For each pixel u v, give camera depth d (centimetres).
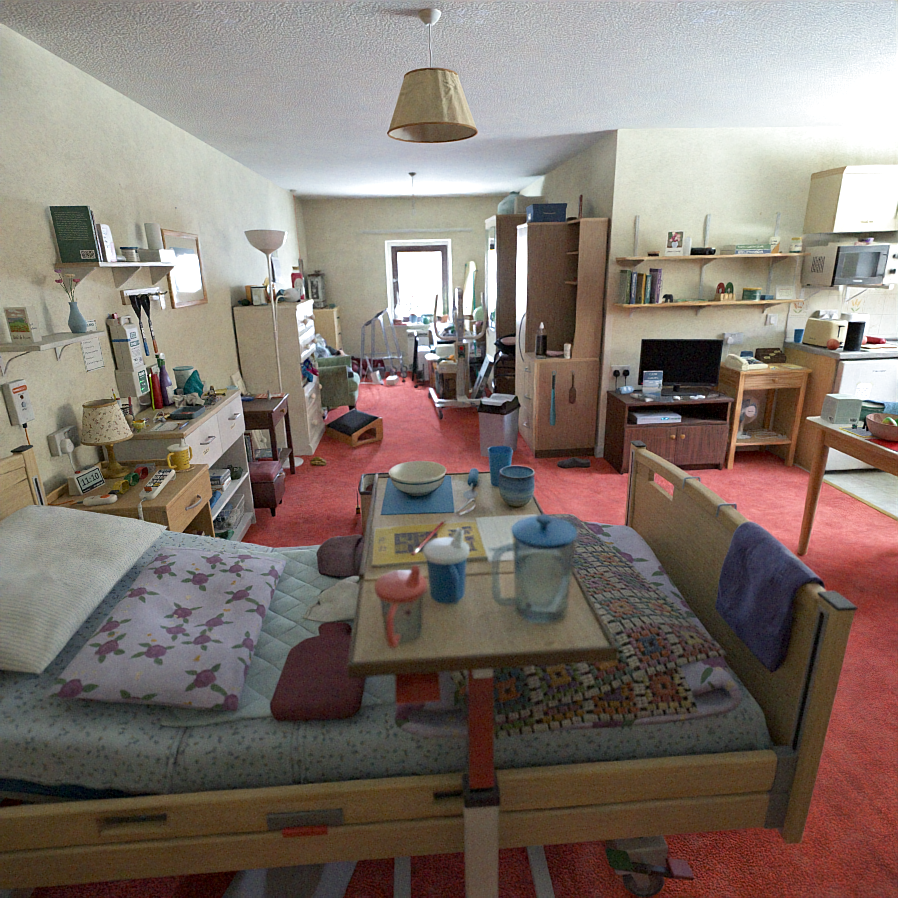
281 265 625.7
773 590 121.1
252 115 330.9
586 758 121.8
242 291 475.6
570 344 436.5
